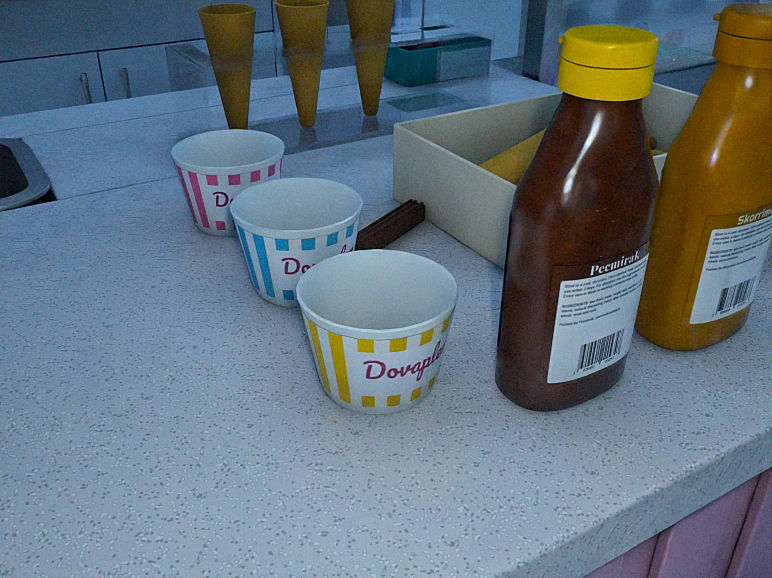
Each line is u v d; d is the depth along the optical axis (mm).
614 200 322
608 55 295
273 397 383
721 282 396
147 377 397
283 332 434
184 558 297
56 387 389
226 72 654
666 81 1090
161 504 321
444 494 327
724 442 356
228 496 325
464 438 358
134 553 299
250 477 335
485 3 3527
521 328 353
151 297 466
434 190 544
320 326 348
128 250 520
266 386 391
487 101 824
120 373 400
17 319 444
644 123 320
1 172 706
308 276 381
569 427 365
